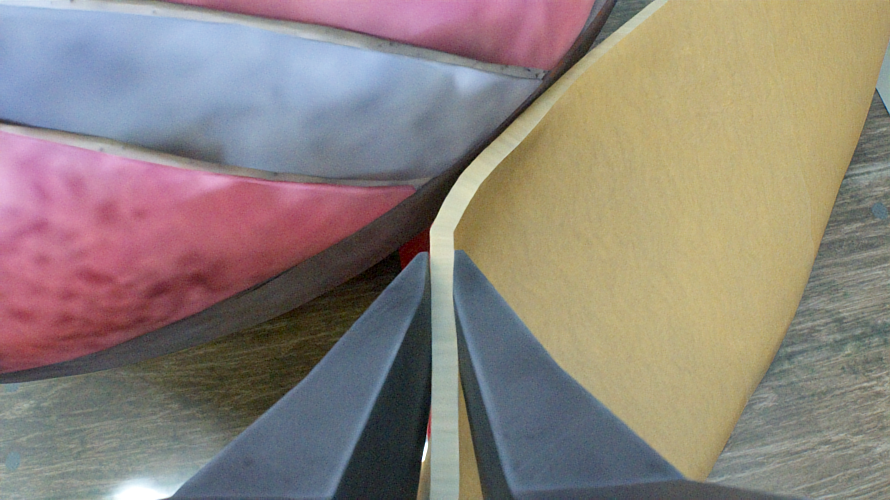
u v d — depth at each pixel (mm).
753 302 190
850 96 202
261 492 63
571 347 163
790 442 234
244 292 120
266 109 92
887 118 281
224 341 262
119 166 87
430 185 126
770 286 193
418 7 97
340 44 94
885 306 249
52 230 89
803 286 208
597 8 133
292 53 90
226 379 256
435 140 114
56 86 78
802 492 227
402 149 110
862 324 248
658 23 143
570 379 76
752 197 179
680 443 183
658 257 167
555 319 159
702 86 158
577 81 134
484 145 130
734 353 190
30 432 252
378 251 139
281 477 64
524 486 61
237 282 114
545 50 122
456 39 104
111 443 249
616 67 140
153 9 80
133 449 248
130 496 241
